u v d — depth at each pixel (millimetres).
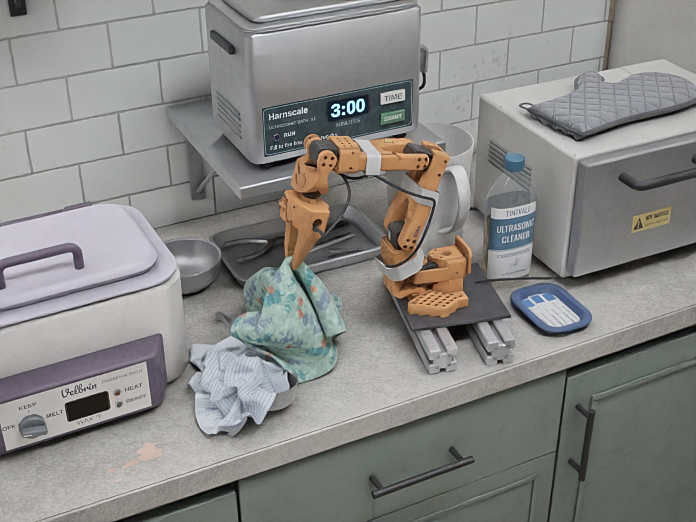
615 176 1545
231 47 1442
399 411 1408
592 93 1665
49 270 1330
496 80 2001
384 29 1483
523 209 1576
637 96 1653
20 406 1277
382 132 1564
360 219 1804
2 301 1276
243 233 1770
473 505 1589
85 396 1316
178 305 1391
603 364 1577
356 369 1469
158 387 1367
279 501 1395
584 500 1719
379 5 1478
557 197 1596
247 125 1472
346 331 1490
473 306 1518
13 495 1259
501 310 1509
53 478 1284
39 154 1657
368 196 1911
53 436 1322
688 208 1650
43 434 1287
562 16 2000
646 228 1628
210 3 1500
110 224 1430
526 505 1651
